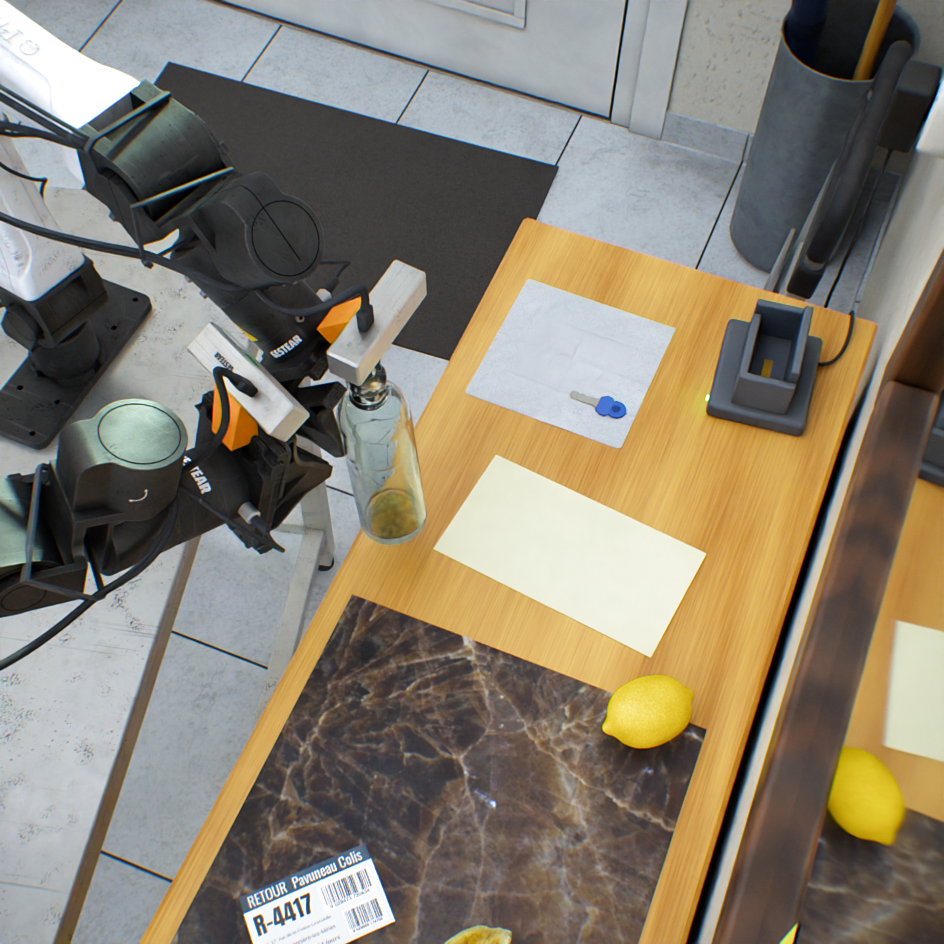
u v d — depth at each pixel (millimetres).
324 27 2695
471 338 1302
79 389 1299
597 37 2450
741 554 1176
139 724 1169
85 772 1106
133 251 898
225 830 1042
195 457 861
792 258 1979
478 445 1235
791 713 702
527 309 1320
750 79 2393
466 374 1279
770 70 2362
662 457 1230
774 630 1137
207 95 2613
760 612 1146
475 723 1088
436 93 2633
